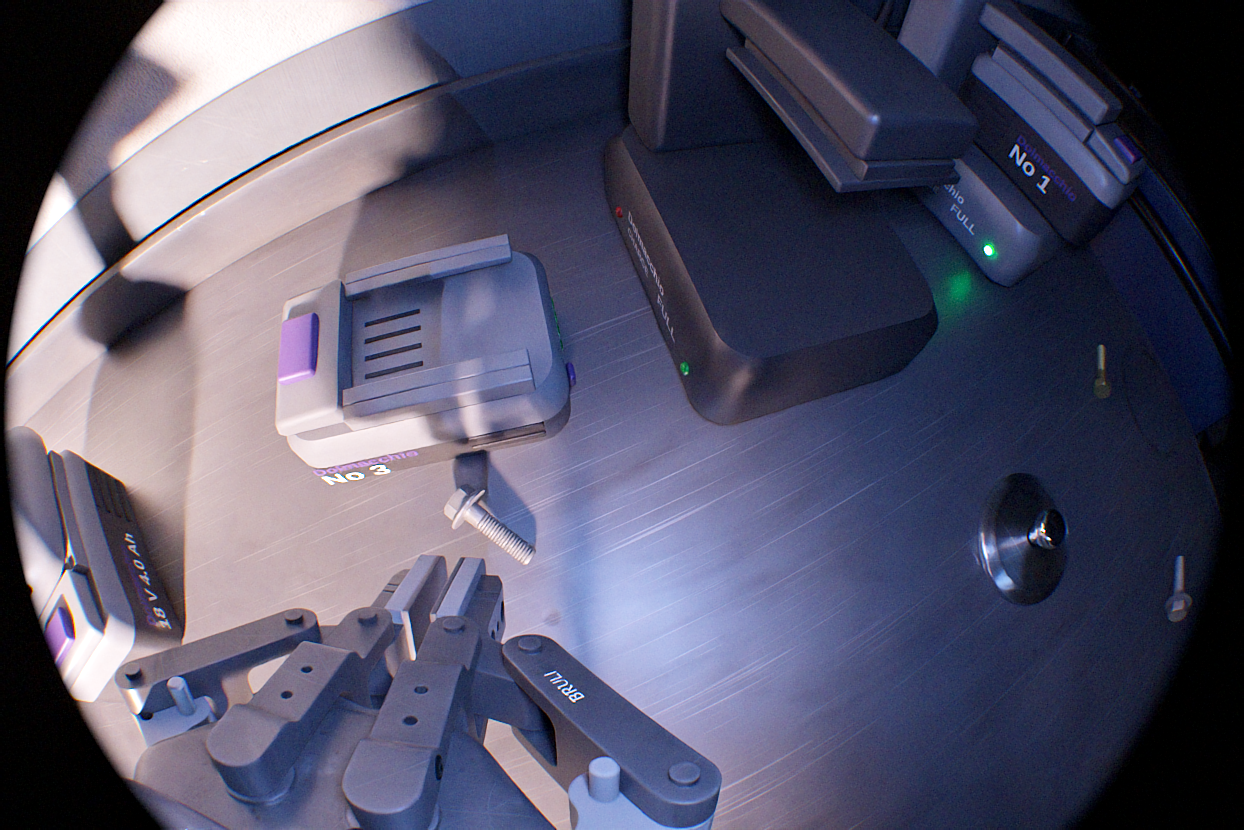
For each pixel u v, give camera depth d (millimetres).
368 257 272
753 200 226
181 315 259
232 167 243
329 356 188
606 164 257
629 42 280
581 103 306
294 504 219
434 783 66
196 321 257
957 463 234
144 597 171
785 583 213
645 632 205
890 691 194
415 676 90
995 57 200
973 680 193
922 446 237
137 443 226
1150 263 384
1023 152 219
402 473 227
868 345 205
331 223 283
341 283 202
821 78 127
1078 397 251
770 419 241
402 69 254
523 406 201
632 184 234
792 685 196
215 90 195
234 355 248
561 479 228
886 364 225
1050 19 359
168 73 164
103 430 228
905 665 198
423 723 77
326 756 71
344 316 201
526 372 191
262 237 272
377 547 214
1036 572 204
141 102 165
